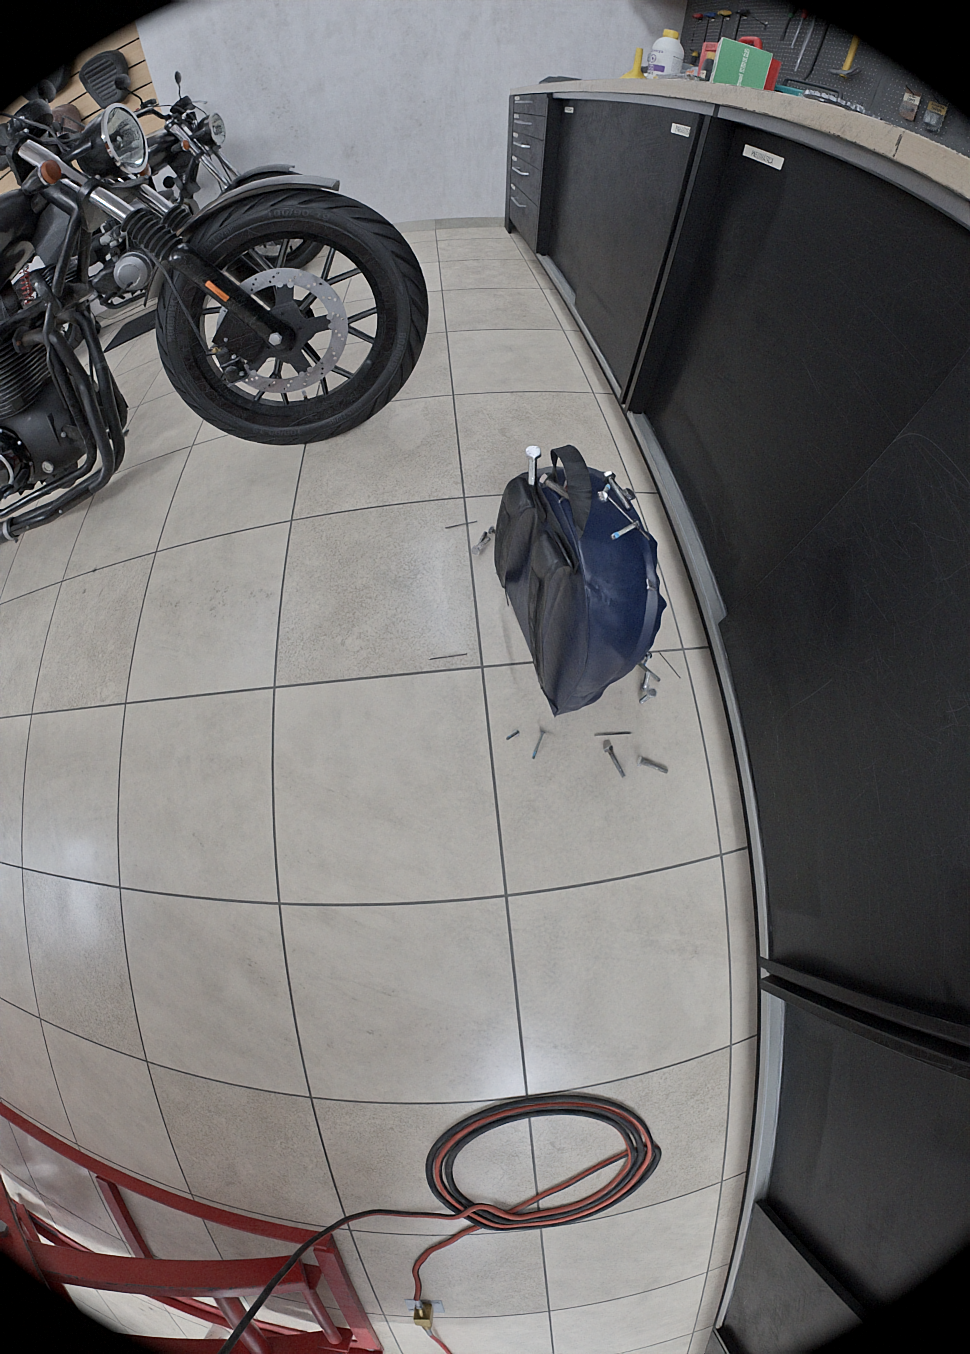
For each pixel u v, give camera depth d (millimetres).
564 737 776
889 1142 193
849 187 170
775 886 555
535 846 716
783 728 552
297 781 746
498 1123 534
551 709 779
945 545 249
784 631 533
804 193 231
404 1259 394
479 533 910
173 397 1142
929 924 257
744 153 265
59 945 598
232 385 818
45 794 710
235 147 894
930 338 195
